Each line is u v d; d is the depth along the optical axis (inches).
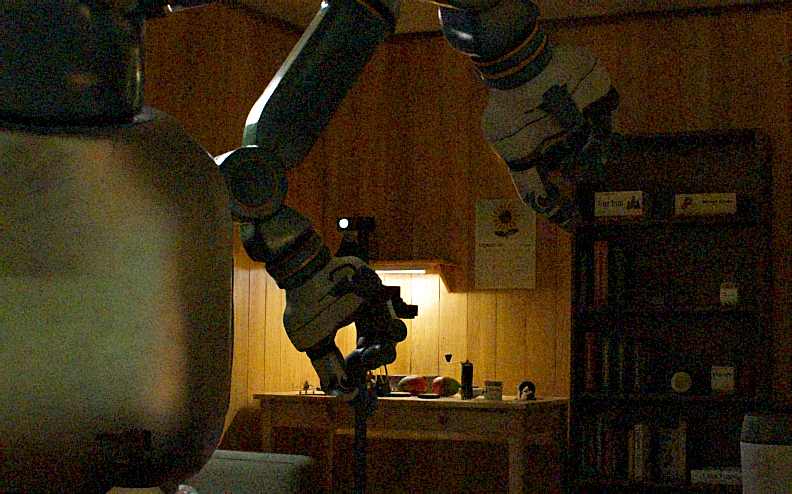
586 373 207.87
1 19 36.15
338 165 241.52
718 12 212.51
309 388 214.95
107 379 36.88
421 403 203.21
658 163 214.60
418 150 234.81
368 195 238.45
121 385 37.00
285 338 228.85
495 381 204.52
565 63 39.46
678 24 216.02
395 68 237.95
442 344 230.16
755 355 205.58
